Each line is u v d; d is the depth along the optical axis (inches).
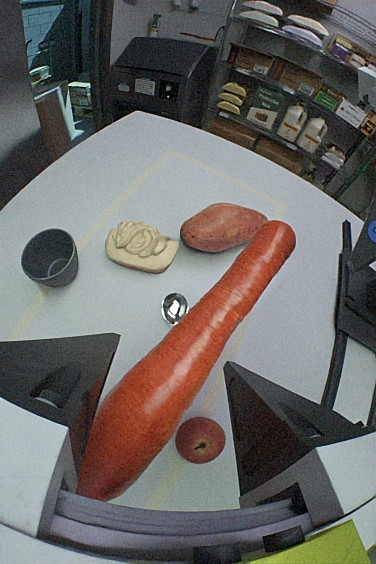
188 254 15.21
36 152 18.00
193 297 13.96
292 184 21.70
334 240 19.25
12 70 7.96
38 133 16.55
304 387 12.65
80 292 12.69
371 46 17.74
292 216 19.21
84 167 17.24
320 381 12.99
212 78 40.42
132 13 26.23
